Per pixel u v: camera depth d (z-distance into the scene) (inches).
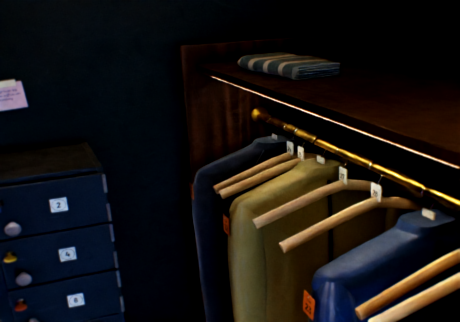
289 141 59.80
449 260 36.98
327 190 50.51
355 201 55.23
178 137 65.27
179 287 71.88
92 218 53.33
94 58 59.05
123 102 61.64
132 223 66.66
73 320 56.06
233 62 61.44
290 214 53.12
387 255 38.94
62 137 60.48
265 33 65.02
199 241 63.12
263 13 64.15
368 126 33.41
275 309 55.82
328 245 55.62
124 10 58.58
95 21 57.90
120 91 61.14
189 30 61.72
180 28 61.29
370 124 33.19
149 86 62.11
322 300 38.22
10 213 50.38
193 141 63.89
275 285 54.91
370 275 38.65
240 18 63.37
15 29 55.45
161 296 71.34
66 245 53.26
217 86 62.80
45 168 52.67
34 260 52.60
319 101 39.65
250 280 53.59
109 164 63.33
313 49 65.61
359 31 64.42
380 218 57.23
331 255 55.80
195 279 72.36
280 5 64.58
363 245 39.92
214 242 63.04
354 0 64.21
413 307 34.45
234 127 65.17
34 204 50.90
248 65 53.74
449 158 27.56
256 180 56.94
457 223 40.66
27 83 57.46
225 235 63.32
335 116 36.65
